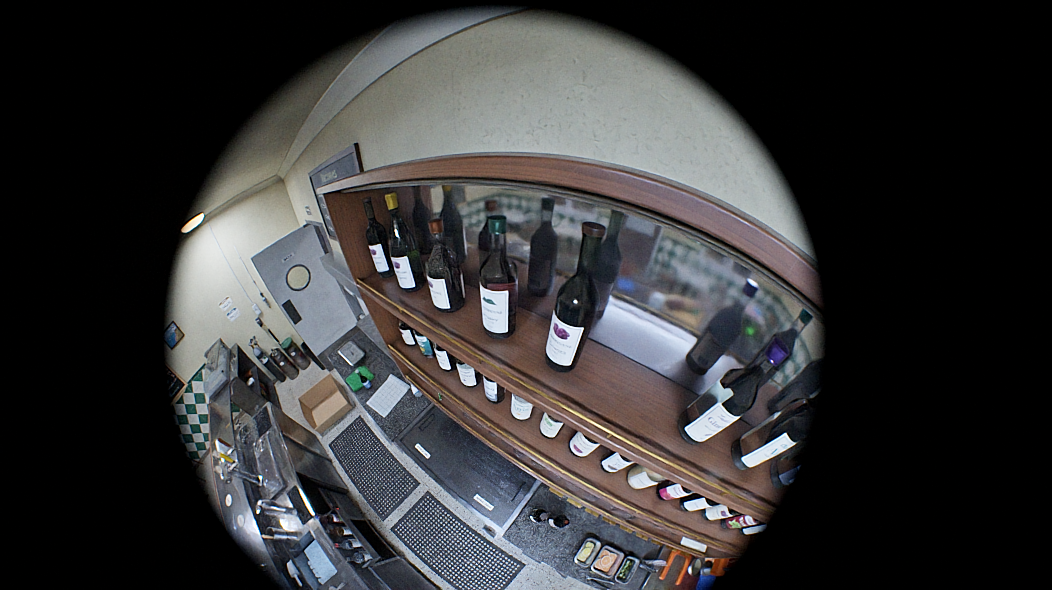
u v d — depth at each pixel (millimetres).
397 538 1502
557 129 287
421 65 281
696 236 158
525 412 716
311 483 1318
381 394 1653
